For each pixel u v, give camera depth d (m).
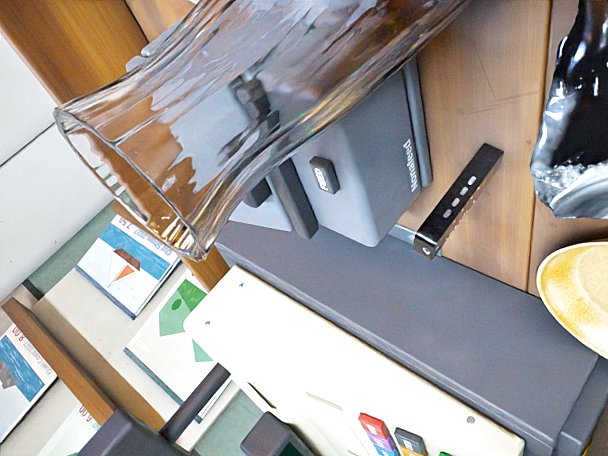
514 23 0.260
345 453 0.675
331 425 0.574
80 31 0.498
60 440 1.107
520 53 0.270
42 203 1.518
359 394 0.443
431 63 0.315
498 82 0.293
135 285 1.357
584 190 0.250
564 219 0.339
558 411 0.365
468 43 0.287
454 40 0.292
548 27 0.251
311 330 0.498
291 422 0.602
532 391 0.379
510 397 0.381
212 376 0.561
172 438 0.535
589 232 0.333
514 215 0.369
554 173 0.249
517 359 0.397
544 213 0.347
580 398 0.381
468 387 0.395
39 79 0.494
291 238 0.549
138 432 0.485
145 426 0.502
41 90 1.421
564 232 0.348
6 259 1.498
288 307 0.523
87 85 0.522
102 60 0.524
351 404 0.458
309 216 0.380
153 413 1.120
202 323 0.544
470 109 0.322
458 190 0.315
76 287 1.455
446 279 0.461
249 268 0.563
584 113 0.232
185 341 1.187
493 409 0.383
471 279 0.453
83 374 1.177
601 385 0.382
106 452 0.466
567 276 0.365
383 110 0.305
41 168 1.478
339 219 0.364
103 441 0.472
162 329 1.233
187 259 0.714
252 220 0.414
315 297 0.491
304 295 0.498
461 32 0.284
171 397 1.120
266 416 0.608
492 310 0.429
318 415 0.564
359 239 0.367
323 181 0.318
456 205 0.310
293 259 0.529
